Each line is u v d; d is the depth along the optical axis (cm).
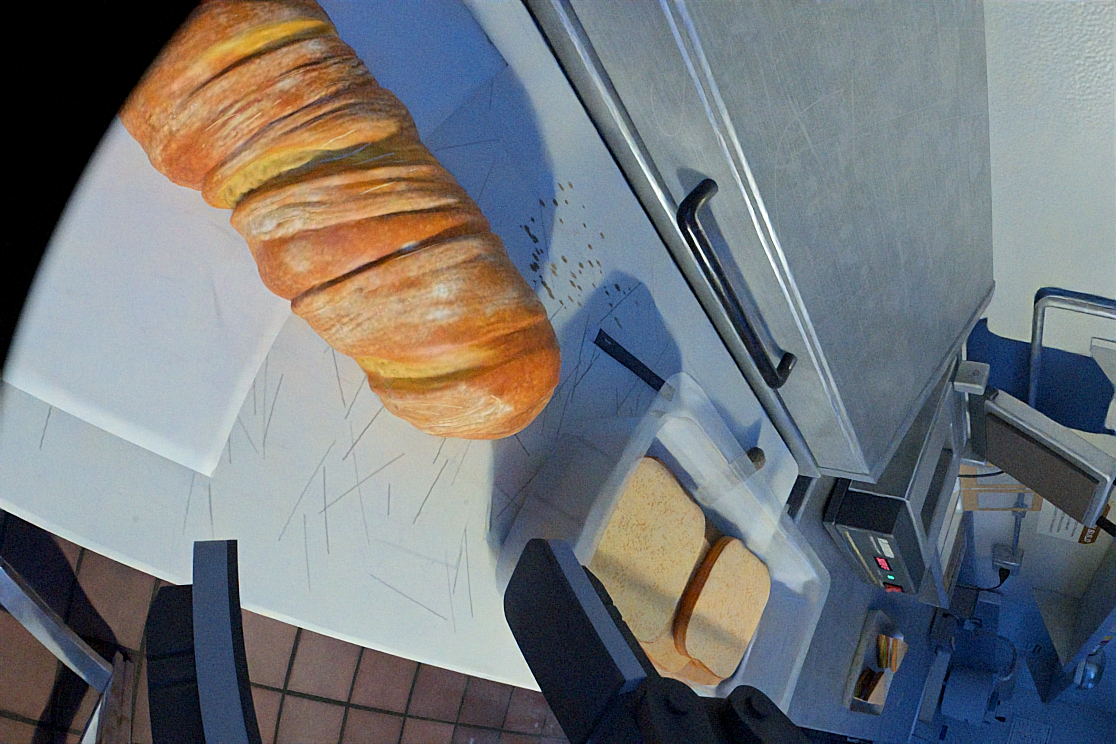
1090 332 78.5
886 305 45.1
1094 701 433.5
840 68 22.2
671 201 25.2
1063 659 202.5
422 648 20.0
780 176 25.0
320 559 13.1
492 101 11.3
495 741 105.0
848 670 107.5
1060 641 204.5
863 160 30.3
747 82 18.1
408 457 16.7
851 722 119.5
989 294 67.1
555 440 26.1
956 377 78.8
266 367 7.9
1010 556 176.7
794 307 34.9
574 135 16.9
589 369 26.7
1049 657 323.9
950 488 99.4
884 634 128.8
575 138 17.1
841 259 35.4
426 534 19.0
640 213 24.6
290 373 9.1
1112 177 49.2
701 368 37.5
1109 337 78.1
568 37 11.7
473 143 11.9
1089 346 81.8
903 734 194.4
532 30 10.1
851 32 20.4
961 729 478.0
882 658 126.4
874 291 42.0
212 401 5.9
